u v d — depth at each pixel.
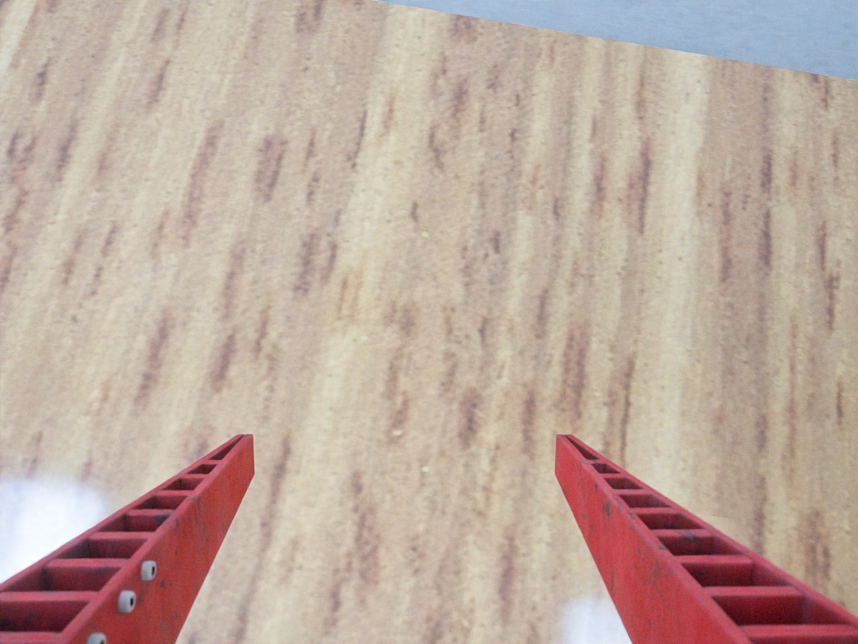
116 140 0.322
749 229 0.329
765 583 0.096
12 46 0.336
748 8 0.565
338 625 0.259
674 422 0.295
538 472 0.284
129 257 0.303
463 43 0.355
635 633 0.111
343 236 0.313
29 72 0.331
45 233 0.304
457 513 0.276
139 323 0.293
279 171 0.322
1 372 0.283
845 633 0.080
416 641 0.259
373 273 0.308
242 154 0.324
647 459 0.288
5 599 0.086
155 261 0.303
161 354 0.290
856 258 0.328
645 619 0.106
